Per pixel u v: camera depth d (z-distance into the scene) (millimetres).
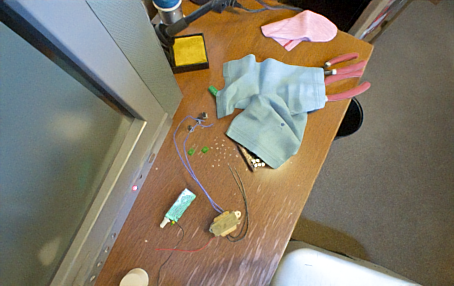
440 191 1229
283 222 409
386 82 1401
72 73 192
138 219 404
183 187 421
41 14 139
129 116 309
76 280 298
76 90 202
